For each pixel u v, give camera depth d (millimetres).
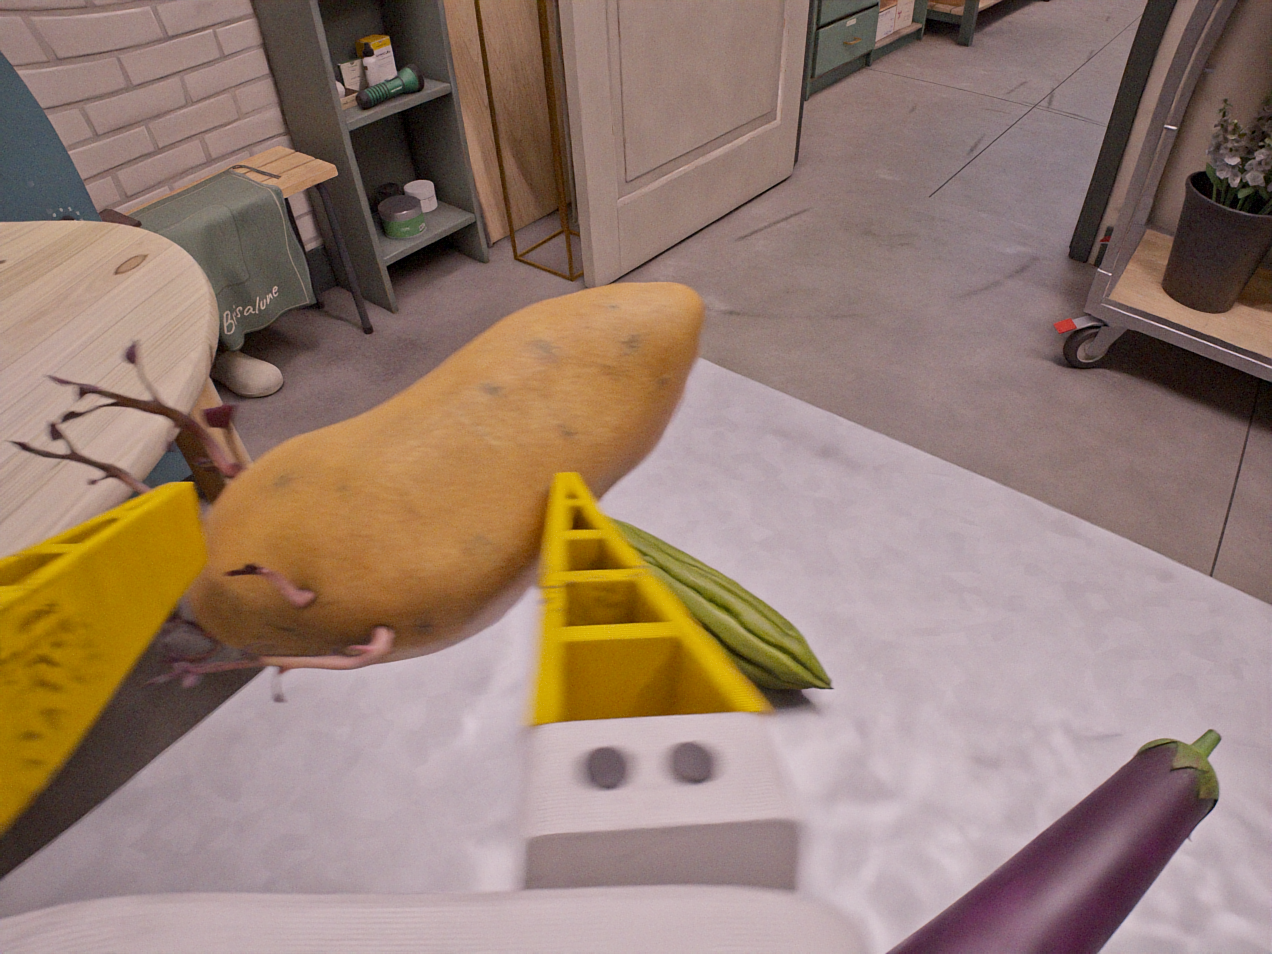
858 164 2792
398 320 2097
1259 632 352
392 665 352
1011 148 2900
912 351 1952
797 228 2443
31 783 89
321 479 136
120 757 1188
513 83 2287
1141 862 245
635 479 437
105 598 106
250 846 292
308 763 318
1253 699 327
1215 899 270
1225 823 289
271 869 285
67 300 791
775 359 1940
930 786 307
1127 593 373
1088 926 233
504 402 141
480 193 2308
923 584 380
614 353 147
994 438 1709
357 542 132
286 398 1857
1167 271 1783
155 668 1313
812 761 316
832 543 400
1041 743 318
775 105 2458
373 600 133
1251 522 1511
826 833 295
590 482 147
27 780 88
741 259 2309
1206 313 1737
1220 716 322
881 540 401
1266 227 1548
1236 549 1461
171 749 321
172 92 1661
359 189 1877
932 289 2165
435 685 344
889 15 3643
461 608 139
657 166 2144
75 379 686
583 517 121
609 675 82
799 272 2247
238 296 1705
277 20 1676
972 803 301
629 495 427
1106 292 1795
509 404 141
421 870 287
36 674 90
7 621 85
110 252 867
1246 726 318
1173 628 357
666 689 83
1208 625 357
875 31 3484
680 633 81
